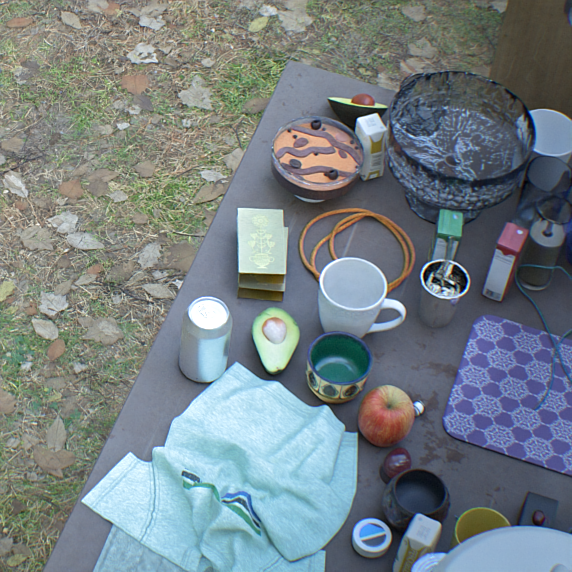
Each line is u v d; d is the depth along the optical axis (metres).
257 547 2.102
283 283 2.376
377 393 2.198
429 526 2.022
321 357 2.293
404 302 2.386
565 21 2.631
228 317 2.222
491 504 2.158
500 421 2.242
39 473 3.189
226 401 2.262
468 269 2.426
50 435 3.244
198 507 2.118
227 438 2.192
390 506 2.105
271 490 2.160
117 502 2.162
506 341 2.333
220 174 3.702
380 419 2.178
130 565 2.098
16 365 3.360
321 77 2.692
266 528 2.104
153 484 2.181
